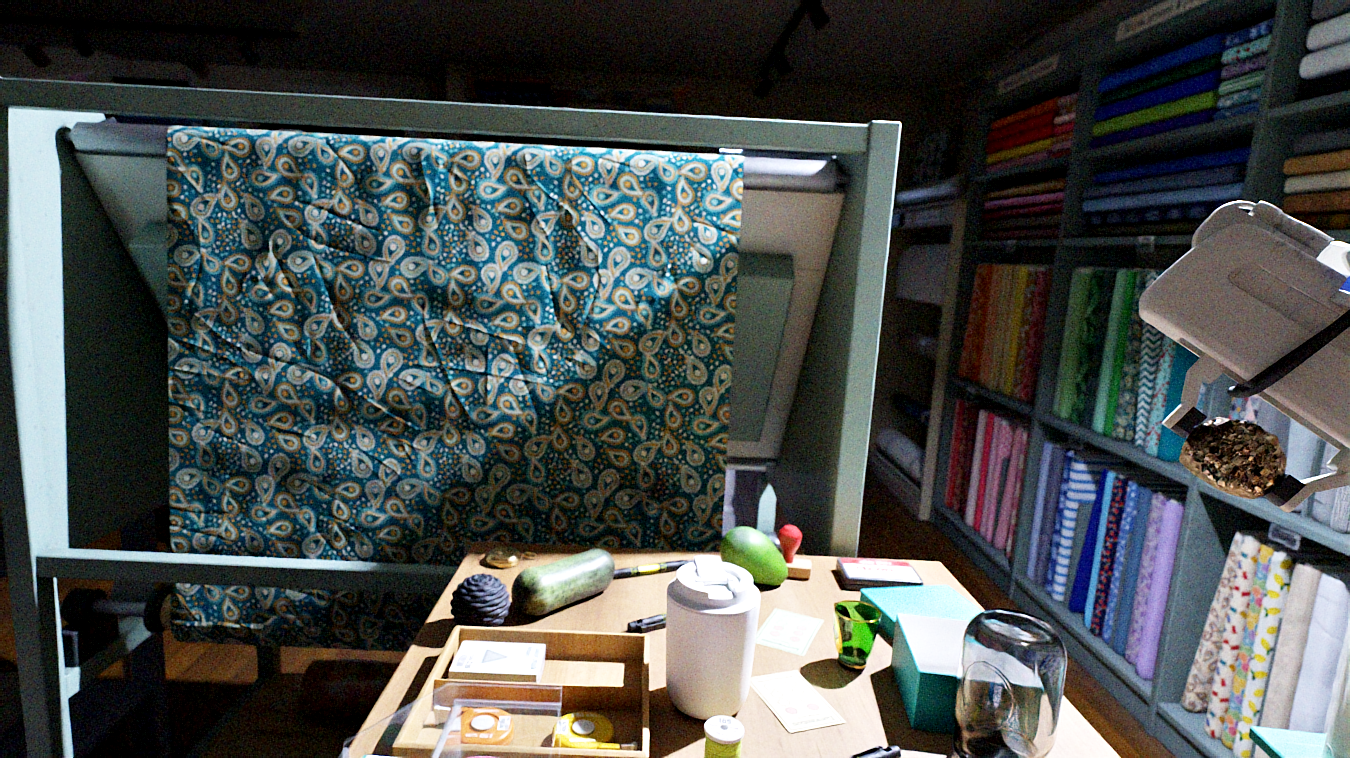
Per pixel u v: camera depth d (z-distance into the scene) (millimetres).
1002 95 3328
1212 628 2045
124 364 1286
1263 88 1891
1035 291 3049
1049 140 2994
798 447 1431
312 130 8341
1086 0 3271
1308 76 1823
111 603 1218
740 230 1217
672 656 678
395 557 1175
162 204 1208
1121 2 2514
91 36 4884
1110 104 2590
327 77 5561
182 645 2404
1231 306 447
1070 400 2788
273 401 1150
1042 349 2888
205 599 1177
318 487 1163
